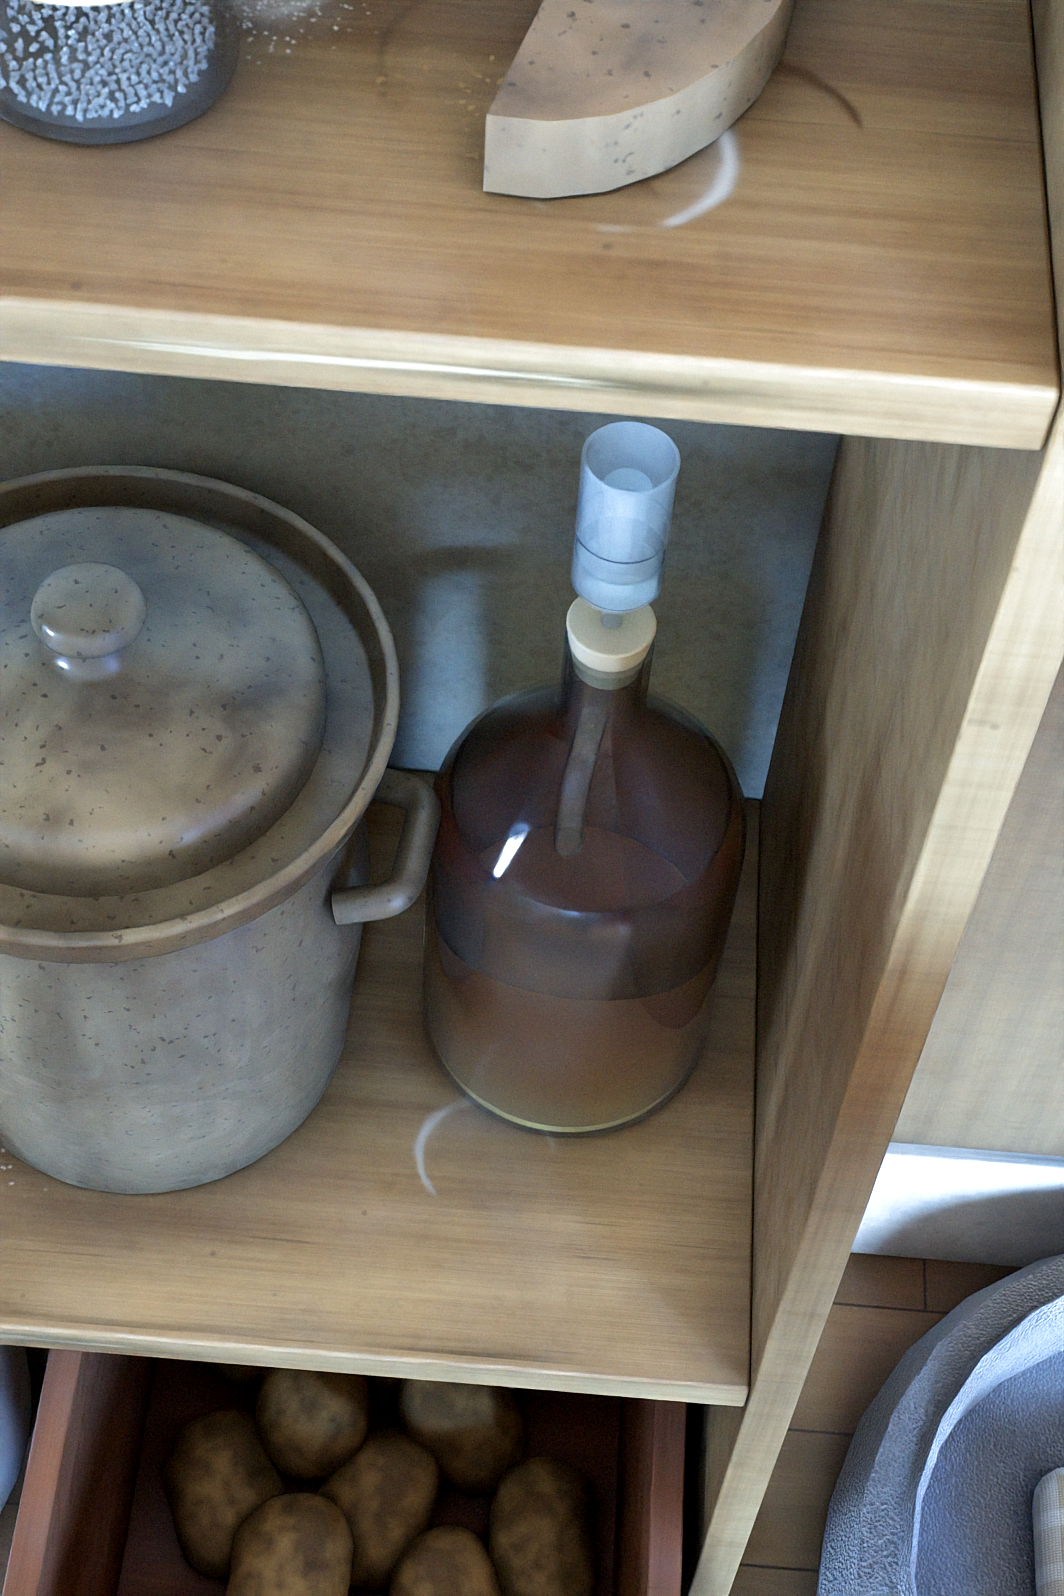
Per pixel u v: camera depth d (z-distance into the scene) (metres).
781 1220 0.953
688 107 0.570
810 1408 1.481
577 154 0.564
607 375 0.553
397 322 0.549
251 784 0.865
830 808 0.909
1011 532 0.596
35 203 0.565
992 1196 1.466
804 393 0.553
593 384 0.555
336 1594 1.318
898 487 0.800
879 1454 1.336
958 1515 1.416
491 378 0.555
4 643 0.882
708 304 0.558
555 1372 1.011
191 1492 1.368
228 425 1.002
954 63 0.612
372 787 0.881
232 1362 1.023
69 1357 1.191
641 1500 1.227
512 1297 1.028
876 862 0.778
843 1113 0.814
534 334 0.549
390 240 0.564
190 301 0.549
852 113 0.598
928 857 0.692
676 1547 1.154
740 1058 1.100
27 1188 1.045
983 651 0.621
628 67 0.567
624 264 0.564
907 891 0.710
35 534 0.922
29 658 0.876
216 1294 1.022
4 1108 0.993
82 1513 1.236
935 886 0.704
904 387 0.550
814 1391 1.487
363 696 0.922
